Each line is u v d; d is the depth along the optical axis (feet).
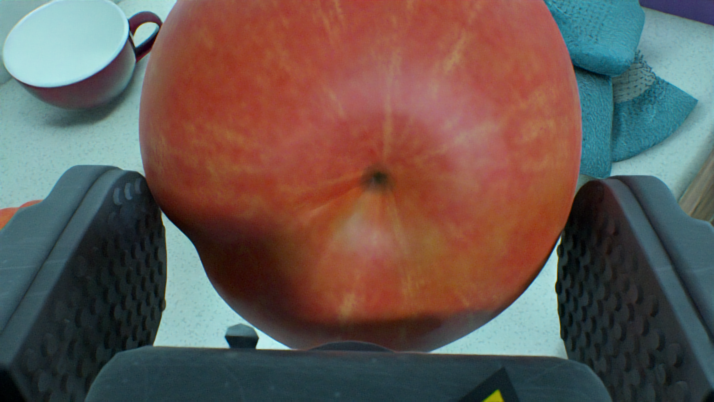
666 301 0.259
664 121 1.485
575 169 0.323
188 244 1.424
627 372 0.295
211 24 0.283
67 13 1.664
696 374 0.234
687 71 1.615
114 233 0.326
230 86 0.276
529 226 0.305
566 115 0.306
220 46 0.278
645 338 0.278
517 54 0.288
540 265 0.334
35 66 1.651
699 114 1.539
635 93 1.495
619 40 1.481
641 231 0.292
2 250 0.277
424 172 0.286
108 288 0.316
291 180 0.281
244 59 0.273
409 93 0.273
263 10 0.274
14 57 1.577
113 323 0.327
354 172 0.290
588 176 1.461
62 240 0.287
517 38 0.290
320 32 0.269
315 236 0.293
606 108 1.449
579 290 0.359
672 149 1.488
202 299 1.349
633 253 0.291
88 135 1.613
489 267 0.307
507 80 0.283
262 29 0.272
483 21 0.283
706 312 0.248
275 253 0.300
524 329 1.274
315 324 0.310
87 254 0.295
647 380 0.275
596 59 1.412
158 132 0.304
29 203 1.234
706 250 0.278
